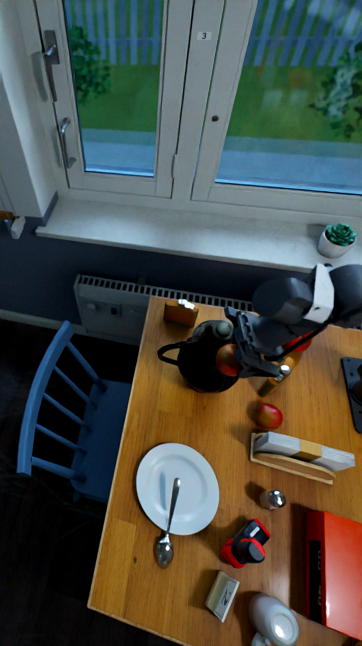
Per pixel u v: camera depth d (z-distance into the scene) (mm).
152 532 817
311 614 696
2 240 1426
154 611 740
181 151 1062
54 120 1092
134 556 795
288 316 538
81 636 1263
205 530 808
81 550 1403
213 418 941
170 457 891
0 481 1576
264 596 709
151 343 1082
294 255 1089
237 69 855
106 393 1294
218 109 938
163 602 747
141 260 1291
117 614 744
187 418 948
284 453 811
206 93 910
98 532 1430
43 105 1061
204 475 857
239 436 910
